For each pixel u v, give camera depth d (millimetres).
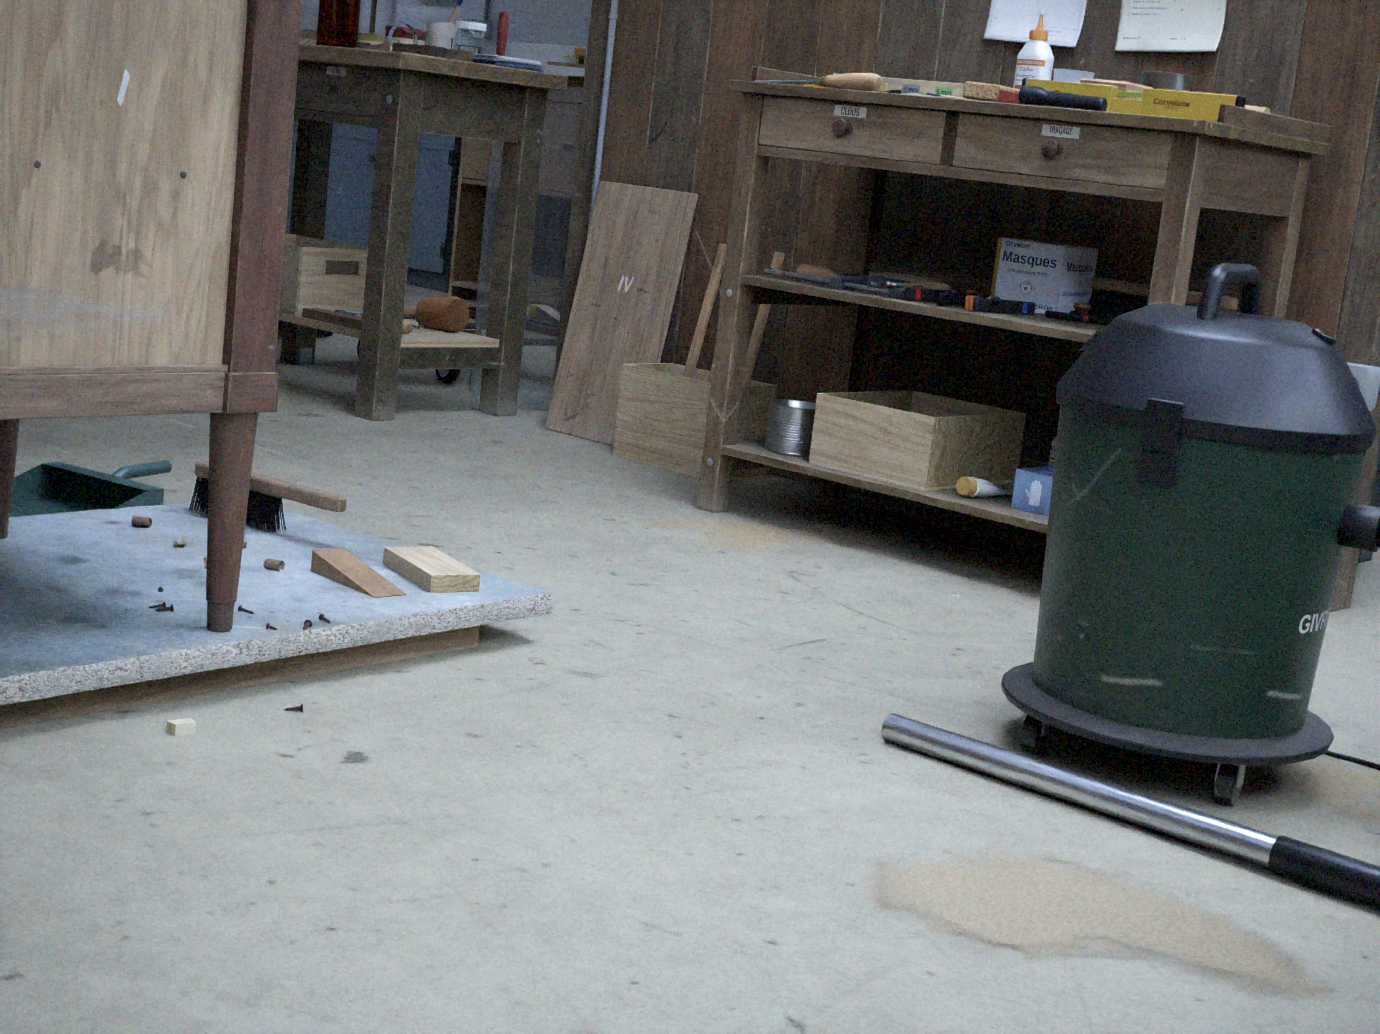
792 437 3638
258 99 2097
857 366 3941
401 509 3392
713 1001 1575
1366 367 3285
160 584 2414
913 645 2839
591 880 1803
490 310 4587
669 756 2195
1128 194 3083
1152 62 3557
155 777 1938
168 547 2613
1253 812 2232
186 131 2056
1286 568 2202
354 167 7985
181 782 1933
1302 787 2351
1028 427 3782
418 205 7742
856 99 3387
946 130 3298
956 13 3825
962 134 3278
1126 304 3460
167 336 2091
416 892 1728
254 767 2001
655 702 2400
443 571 2552
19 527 2628
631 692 2432
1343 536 2243
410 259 7785
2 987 1455
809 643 2781
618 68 4425
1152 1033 1608
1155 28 3546
